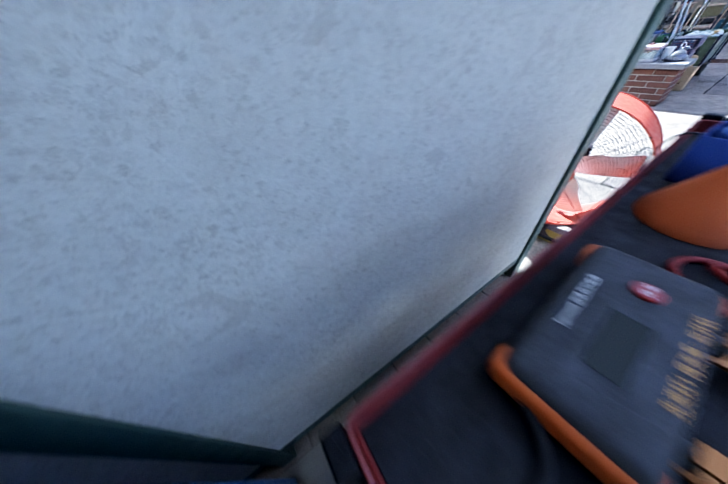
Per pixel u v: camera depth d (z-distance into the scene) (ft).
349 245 1.186
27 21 0.395
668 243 0.895
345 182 0.957
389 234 1.334
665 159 1.334
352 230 1.138
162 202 0.640
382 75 0.801
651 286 0.622
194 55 0.526
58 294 0.619
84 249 0.600
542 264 0.888
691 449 0.432
